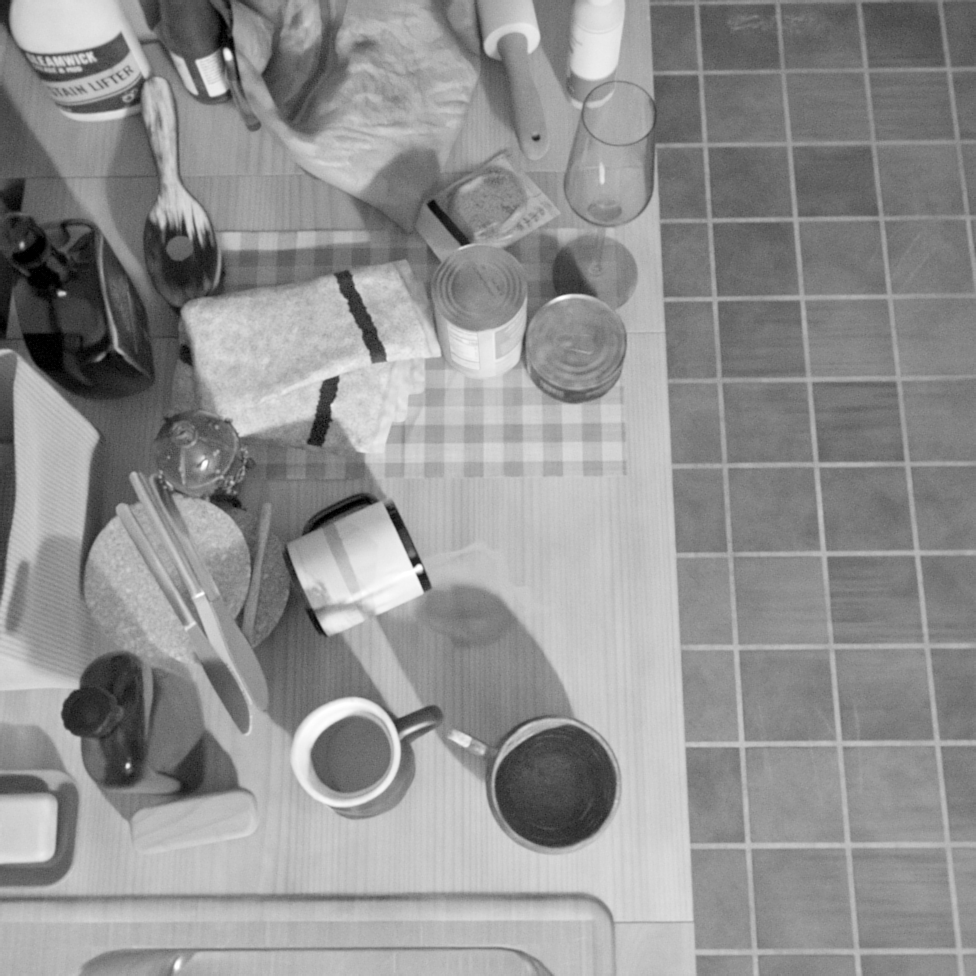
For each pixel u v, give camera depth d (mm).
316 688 942
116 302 920
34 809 884
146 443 1000
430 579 965
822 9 2188
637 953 884
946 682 1846
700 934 1749
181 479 883
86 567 910
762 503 1929
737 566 1901
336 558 887
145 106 1049
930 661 1857
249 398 969
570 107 1084
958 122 2119
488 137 1077
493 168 1067
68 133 1084
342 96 998
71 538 901
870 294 2029
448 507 981
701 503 1931
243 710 874
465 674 943
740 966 1736
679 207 2080
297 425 983
